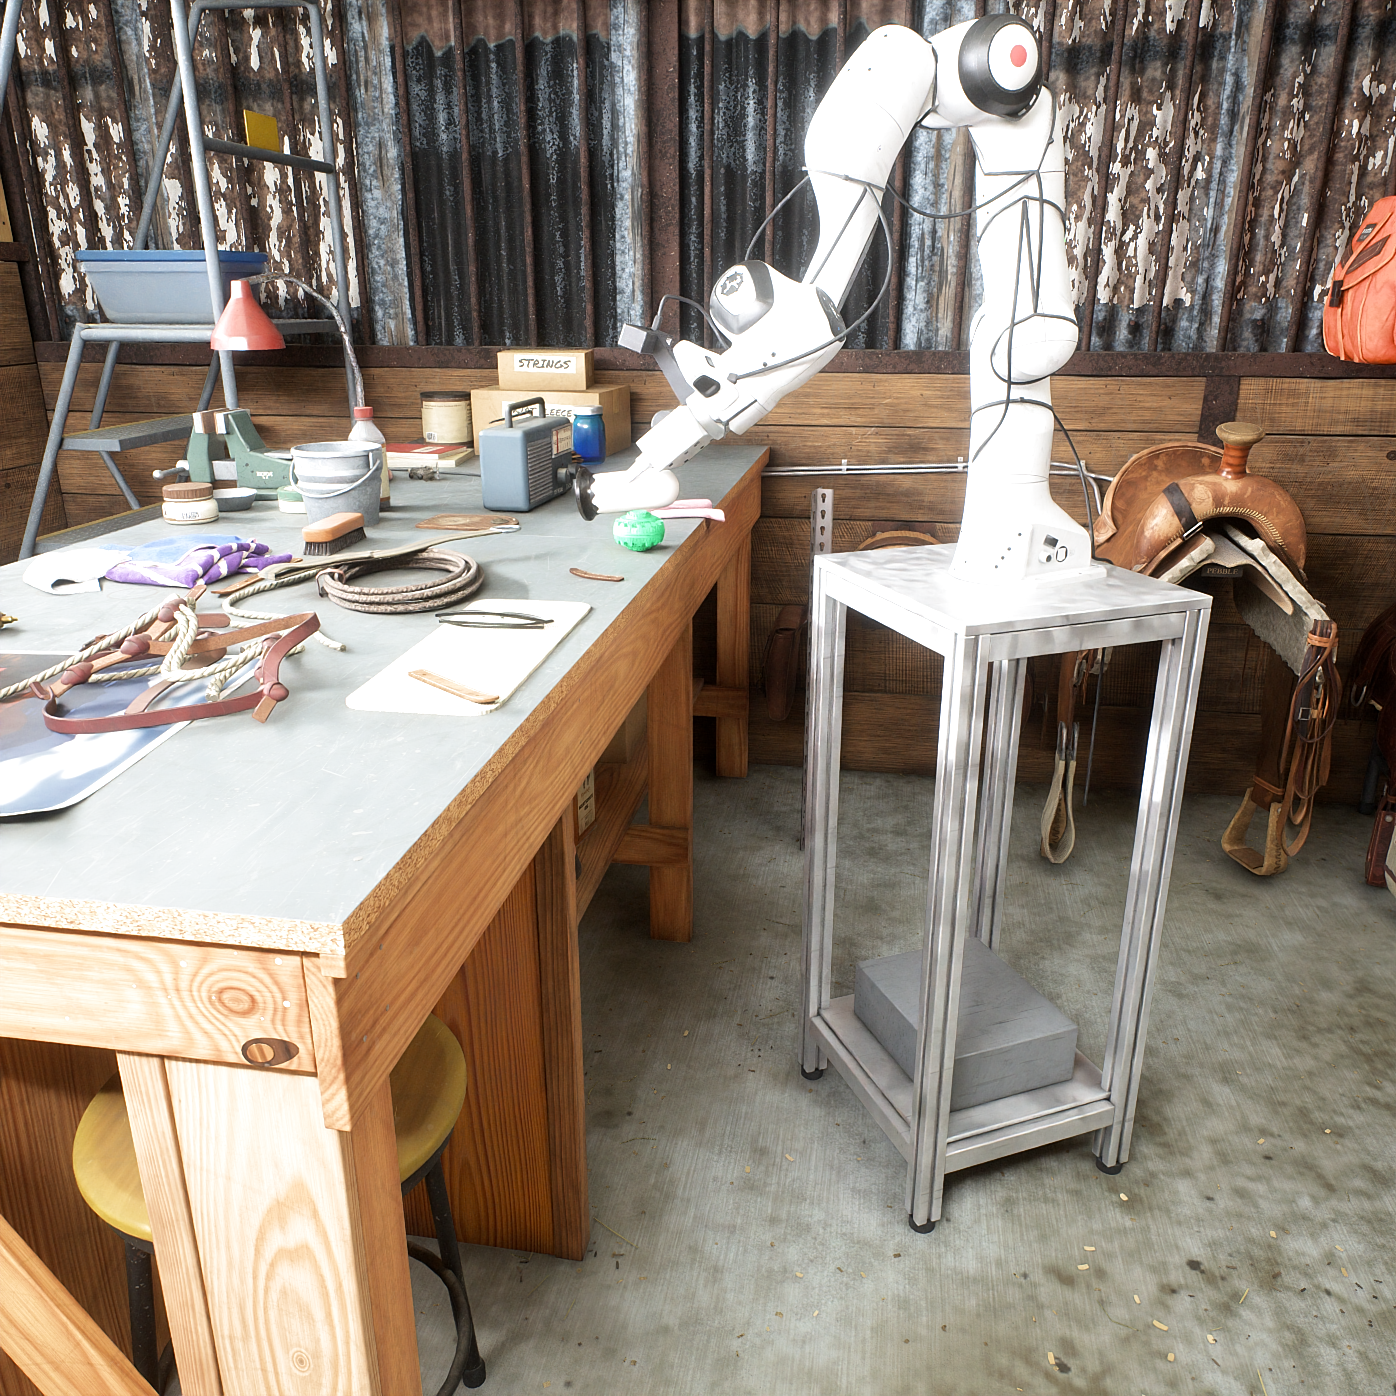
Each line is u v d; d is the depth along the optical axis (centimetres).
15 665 130.6
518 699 120.2
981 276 298.9
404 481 254.6
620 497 143.6
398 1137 113.8
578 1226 168.1
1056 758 266.2
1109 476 300.6
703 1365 154.0
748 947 250.9
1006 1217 178.4
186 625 124.6
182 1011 84.8
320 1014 82.7
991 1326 159.8
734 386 135.0
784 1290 165.4
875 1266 169.5
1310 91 274.9
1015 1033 181.1
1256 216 285.1
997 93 135.6
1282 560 236.4
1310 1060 214.6
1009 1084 181.3
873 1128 197.1
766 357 133.5
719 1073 210.8
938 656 326.3
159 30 315.4
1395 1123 198.6
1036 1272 168.5
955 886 156.4
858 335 308.8
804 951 202.1
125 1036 86.5
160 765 103.7
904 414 306.3
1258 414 291.6
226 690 122.5
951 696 148.3
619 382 316.5
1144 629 153.3
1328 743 235.6
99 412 331.9
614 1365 154.0
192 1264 95.6
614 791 255.7
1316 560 300.7
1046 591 158.2
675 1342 157.3
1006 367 150.2
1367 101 272.4
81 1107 129.7
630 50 295.8
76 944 84.4
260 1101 88.9
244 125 319.7
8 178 332.2
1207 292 291.7
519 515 216.8
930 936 160.0
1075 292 296.3
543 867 149.1
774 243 305.0
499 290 322.0
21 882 83.4
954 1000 162.0
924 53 136.3
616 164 305.6
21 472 340.6
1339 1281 167.2
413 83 307.1
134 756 105.3
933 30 283.0
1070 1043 183.3
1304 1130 196.9
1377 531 295.8
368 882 83.3
